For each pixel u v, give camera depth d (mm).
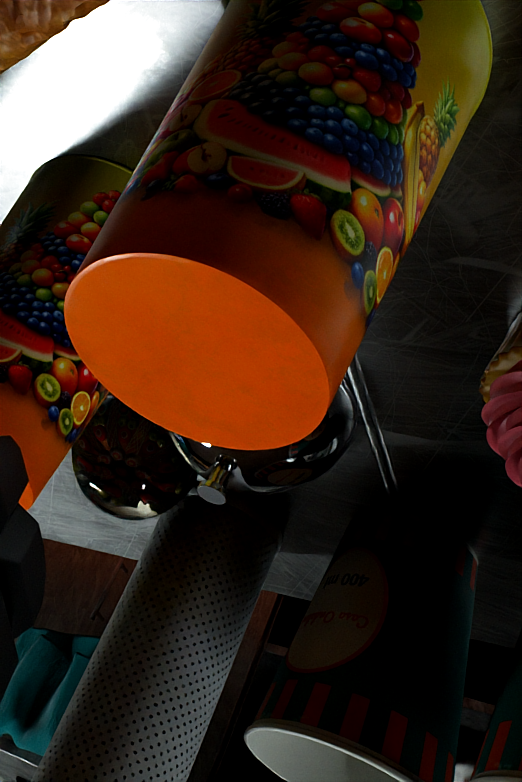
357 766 414
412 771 340
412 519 414
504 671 2050
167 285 176
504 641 465
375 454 395
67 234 314
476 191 269
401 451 384
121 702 416
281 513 474
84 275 187
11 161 361
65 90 318
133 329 193
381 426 377
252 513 475
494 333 308
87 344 207
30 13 175
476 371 326
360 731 347
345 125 189
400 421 369
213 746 1607
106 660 437
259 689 1718
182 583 450
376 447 392
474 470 370
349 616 386
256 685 1706
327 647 379
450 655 376
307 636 394
